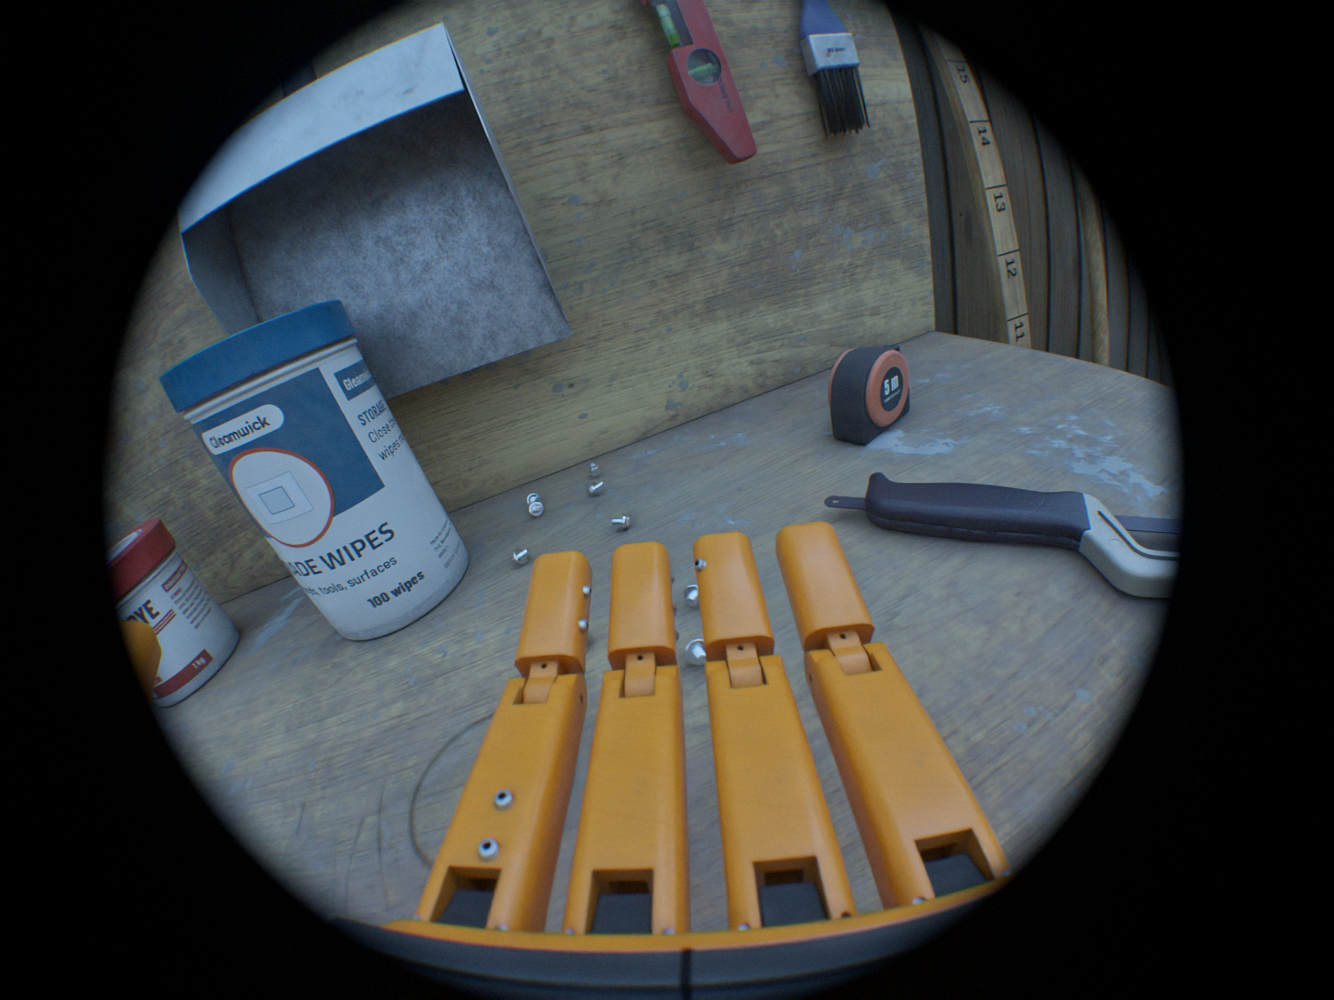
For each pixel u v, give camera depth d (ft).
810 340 1.658
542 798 0.217
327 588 0.973
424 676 0.900
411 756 0.734
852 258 1.575
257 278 1.110
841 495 1.030
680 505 1.189
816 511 1.007
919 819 0.173
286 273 1.115
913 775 0.192
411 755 0.736
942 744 0.205
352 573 0.967
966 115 1.487
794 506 1.045
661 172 1.321
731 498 1.149
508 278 1.176
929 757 0.199
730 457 1.339
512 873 0.180
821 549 0.336
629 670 0.299
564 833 0.566
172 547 1.071
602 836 0.192
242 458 0.823
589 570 0.380
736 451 1.361
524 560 1.154
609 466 1.528
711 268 1.471
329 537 0.924
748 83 1.272
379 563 0.989
